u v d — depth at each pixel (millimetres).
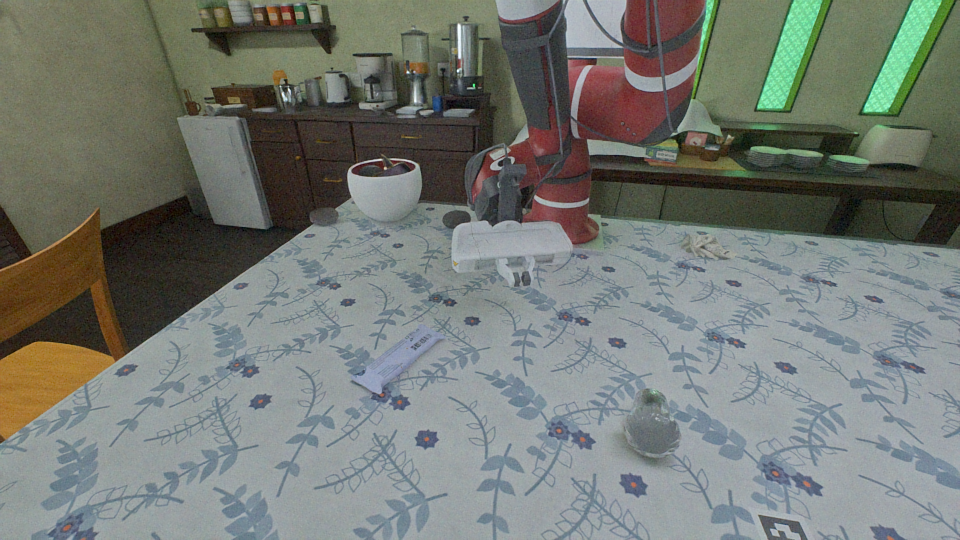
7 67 2184
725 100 2319
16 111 2245
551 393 564
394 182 991
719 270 857
